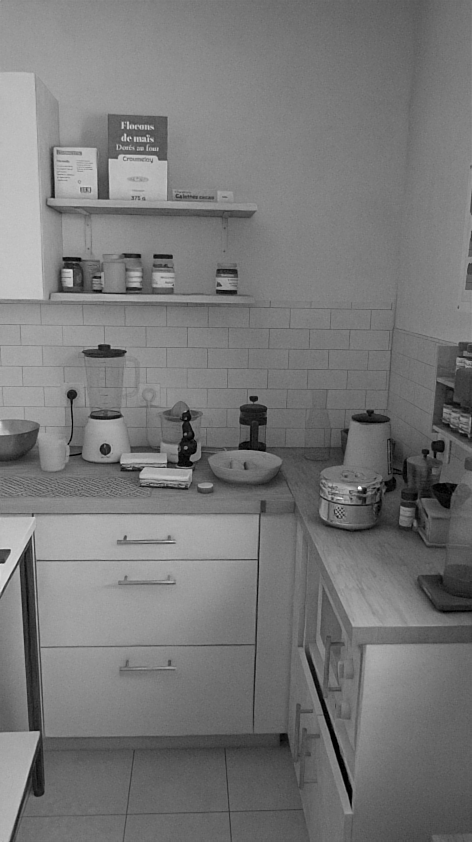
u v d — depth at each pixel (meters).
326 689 1.555
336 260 2.374
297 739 1.680
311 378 2.454
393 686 1.260
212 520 1.929
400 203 2.343
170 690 2.044
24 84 1.883
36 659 1.862
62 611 1.965
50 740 2.136
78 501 1.870
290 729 2.035
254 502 1.901
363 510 1.660
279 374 2.444
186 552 1.946
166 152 2.111
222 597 1.985
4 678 2.003
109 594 1.962
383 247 2.374
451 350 1.791
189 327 2.388
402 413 2.315
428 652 1.248
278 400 2.466
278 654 2.038
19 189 1.944
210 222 2.321
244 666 2.040
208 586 1.974
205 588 1.975
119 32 2.172
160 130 2.095
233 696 2.061
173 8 2.165
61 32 2.162
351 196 2.329
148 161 2.112
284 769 2.087
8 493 1.917
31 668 1.868
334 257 2.372
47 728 2.049
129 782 2.019
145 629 1.993
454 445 1.855
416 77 2.210
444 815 1.333
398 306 2.396
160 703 2.052
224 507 1.899
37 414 2.425
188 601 1.981
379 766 1.298
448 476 1.896
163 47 2.189
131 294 2.126
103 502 1.875
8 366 2.381
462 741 1.296
